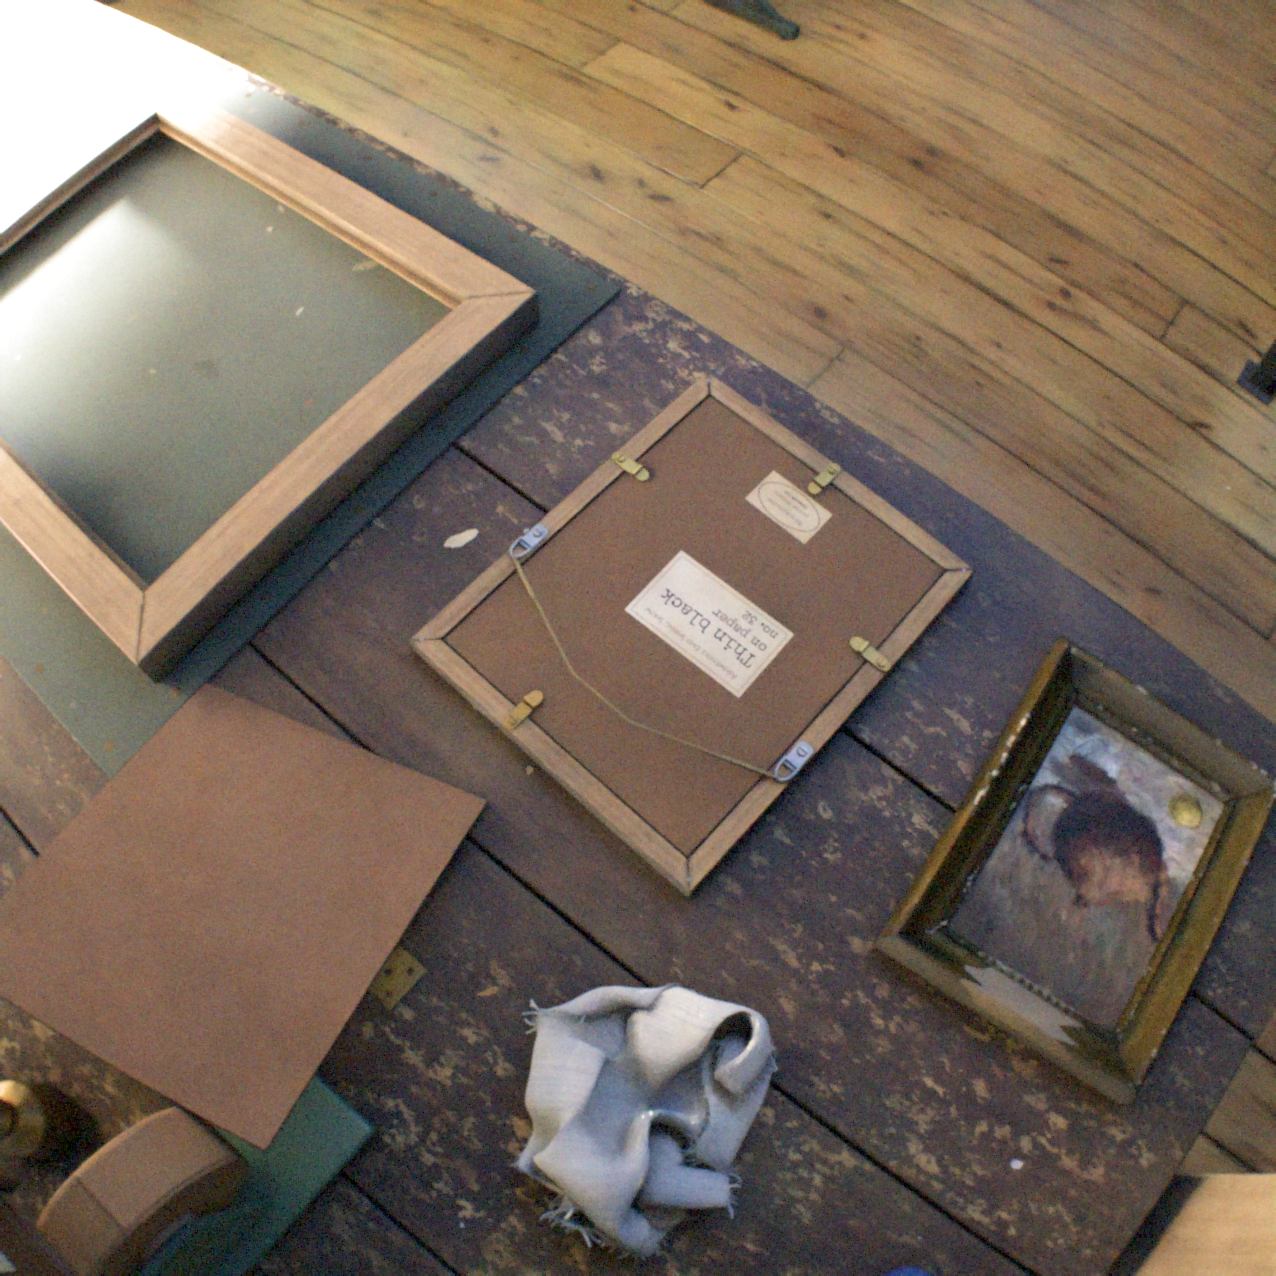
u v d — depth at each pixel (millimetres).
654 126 2154
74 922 524
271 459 743
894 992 604
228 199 852
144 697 671
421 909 623
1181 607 1705
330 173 814
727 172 2095
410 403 720
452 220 835
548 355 781
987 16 2370
